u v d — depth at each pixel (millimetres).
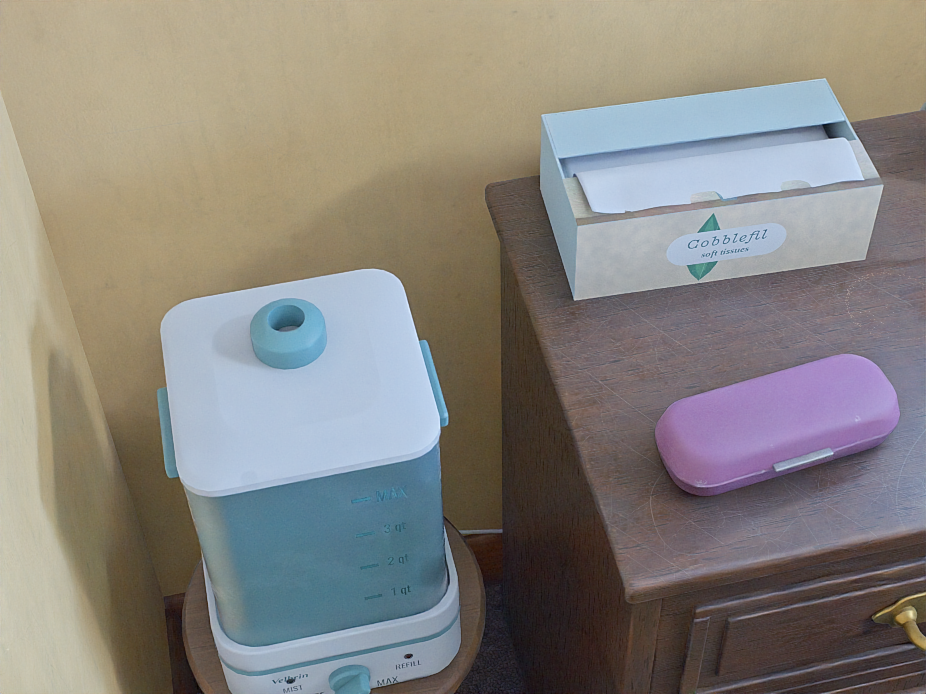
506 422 1325
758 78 1187
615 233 1010
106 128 1080
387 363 938
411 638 1042
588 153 1050
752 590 959
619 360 1013
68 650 894
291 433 901
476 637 1122
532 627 1397
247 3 1030
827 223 1039
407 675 1078
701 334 1028
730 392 940
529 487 1263
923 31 1190
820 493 935
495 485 1510
